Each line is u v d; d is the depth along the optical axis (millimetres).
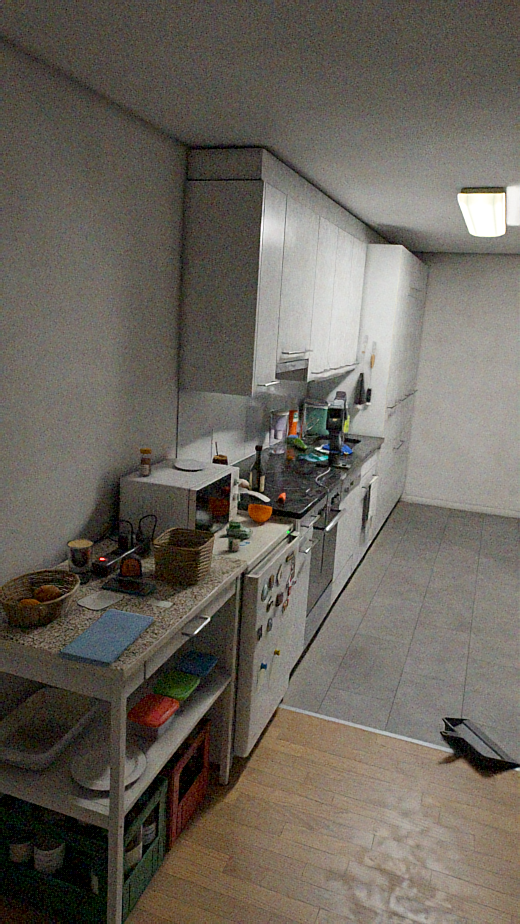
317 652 3462
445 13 1417
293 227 2996
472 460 6218
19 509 1997
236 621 2313
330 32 1541
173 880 2039
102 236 2216
